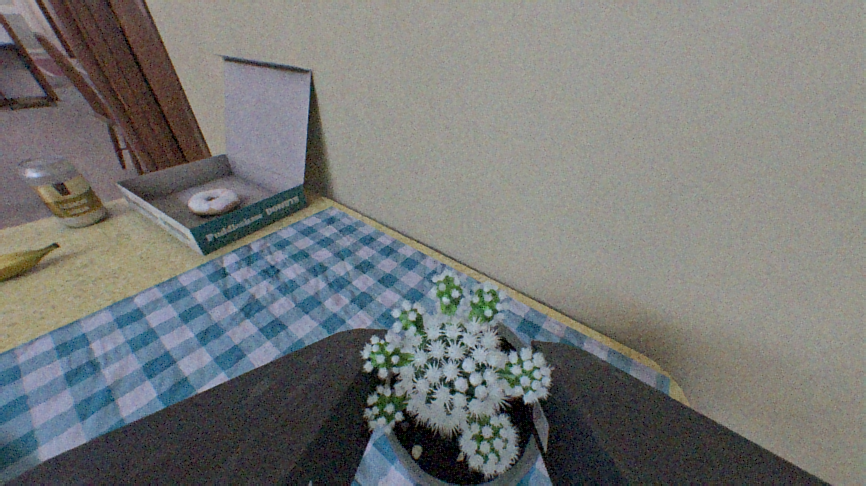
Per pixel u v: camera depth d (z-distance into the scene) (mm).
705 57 244
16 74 3840
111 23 1391
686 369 380
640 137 296
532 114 348
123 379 325
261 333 381
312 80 559
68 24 1337
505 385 70
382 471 269
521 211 418
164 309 405
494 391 67
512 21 316
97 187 2193
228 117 699
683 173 288
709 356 355
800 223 256
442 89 403
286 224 591
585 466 51
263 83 614
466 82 378
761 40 223
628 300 384
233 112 685
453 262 518
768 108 237
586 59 293
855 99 210
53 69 6326
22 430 282
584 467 52
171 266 477
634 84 279
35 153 2649
